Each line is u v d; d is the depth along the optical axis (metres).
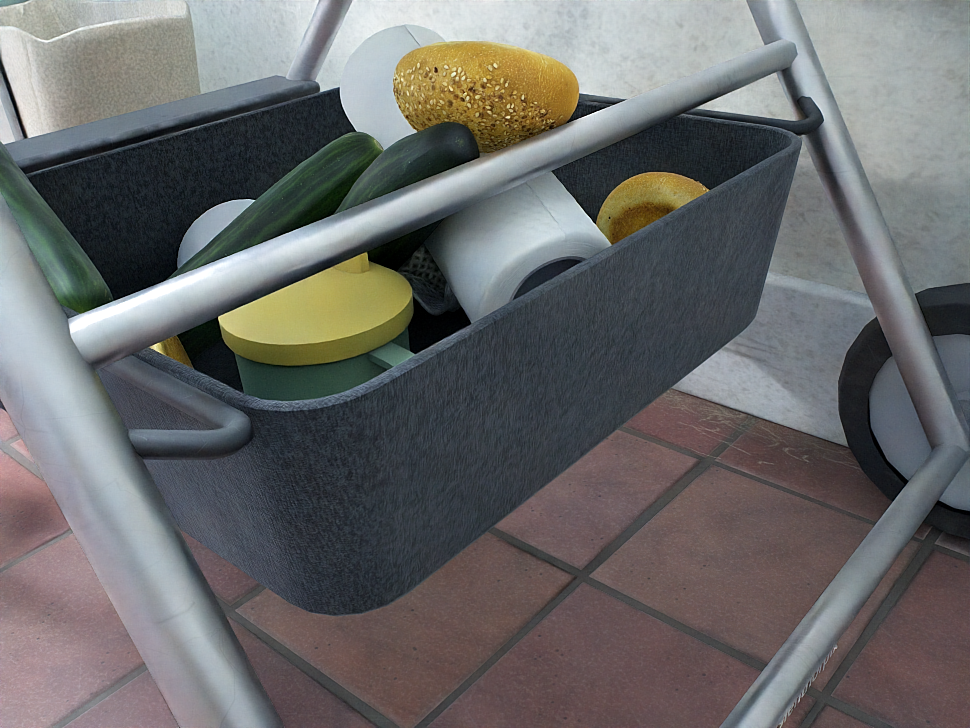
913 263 0.628
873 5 0.580
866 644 0.537
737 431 0.735
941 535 0.613
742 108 0.664
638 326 0.400
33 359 0.232
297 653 0.557
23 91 0.861
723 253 0.440
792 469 0.684
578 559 0.614
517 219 0.382
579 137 0.381
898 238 0.628
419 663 0.543
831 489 0.661
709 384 0.761
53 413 0.233
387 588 0.330
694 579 0.590
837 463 0.687
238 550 0.344
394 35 0.495
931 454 0.535
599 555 0.618
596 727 0.497
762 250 0.477
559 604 0.580
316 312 0.345
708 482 0.677
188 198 0.567
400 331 0.361
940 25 0.560
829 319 0.667
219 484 0.322
